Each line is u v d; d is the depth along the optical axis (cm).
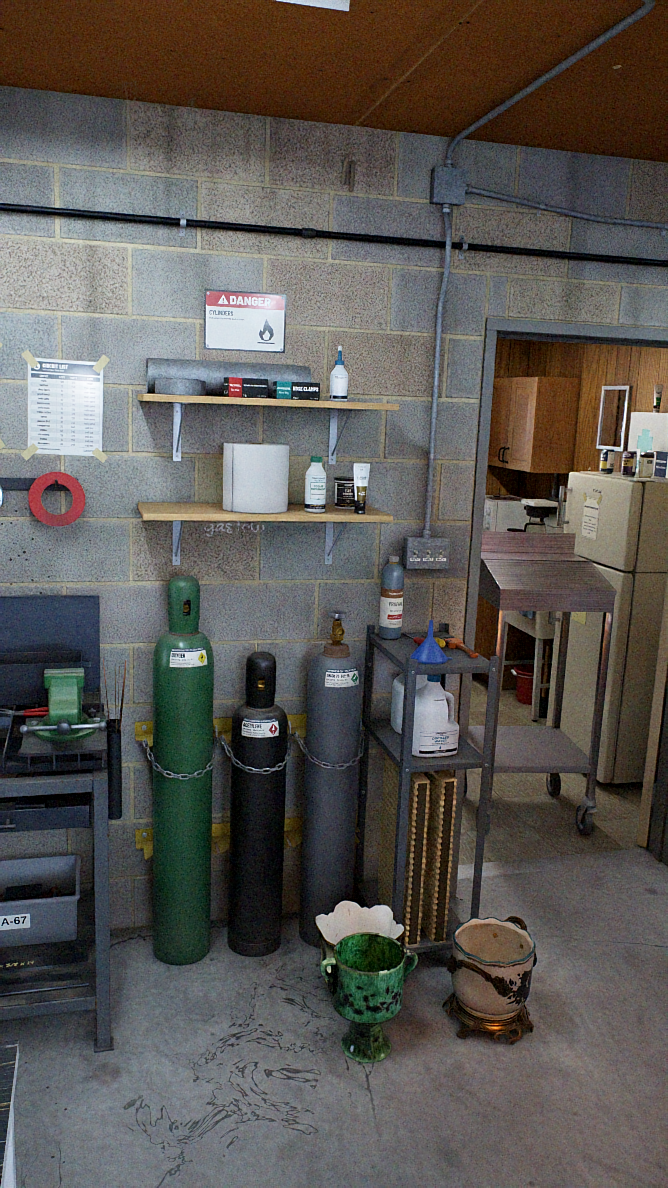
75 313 275.9
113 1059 257.6
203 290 283.1
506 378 638.5
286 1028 273.1
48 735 247.7
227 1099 244.5
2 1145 130.4
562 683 437.3
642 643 441.1
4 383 274.8
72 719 237.8
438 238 297.3
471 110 264.4
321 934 283.2
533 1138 235.5
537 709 549.5
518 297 307.9
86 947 279.5
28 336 273.6
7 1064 146.1
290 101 262.7
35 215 267.5
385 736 309.6
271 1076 253.5
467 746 303.4
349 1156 227.6
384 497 310.9
